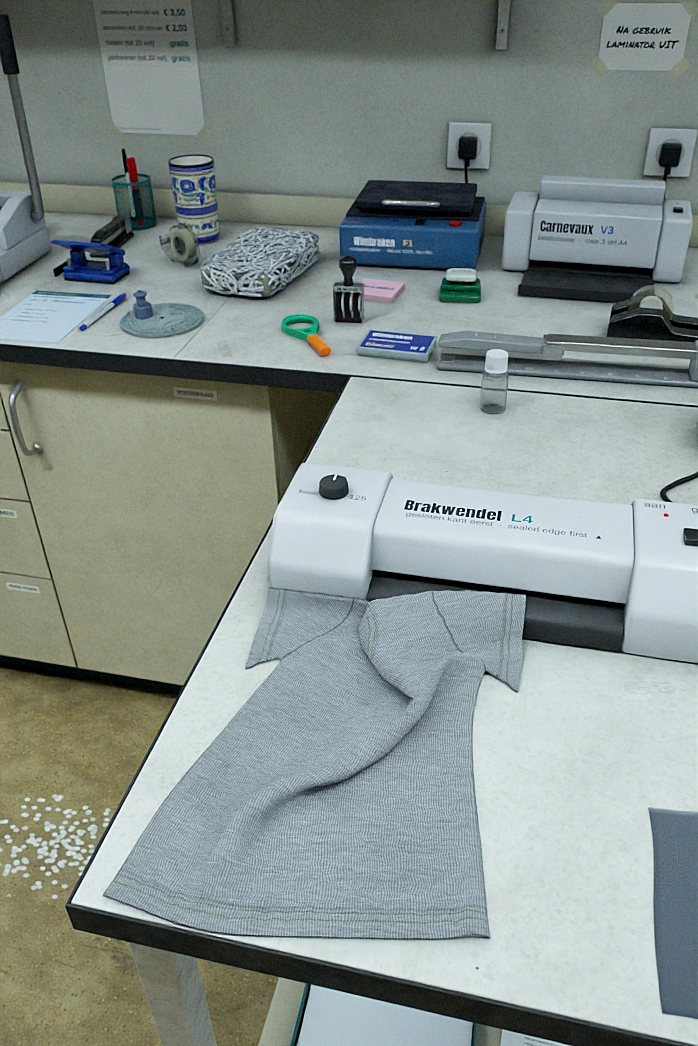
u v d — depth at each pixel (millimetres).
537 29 1591
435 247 1615
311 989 1179
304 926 600
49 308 1529
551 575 810
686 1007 554
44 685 2009
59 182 1979
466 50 1638
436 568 835
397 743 728
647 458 1090
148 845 654
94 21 1762
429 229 1599
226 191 1901
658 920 601
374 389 1256
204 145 1855
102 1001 1430
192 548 1633
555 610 816
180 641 1791
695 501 1012
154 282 1625
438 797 683
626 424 1160
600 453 1102
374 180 1749
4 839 1680
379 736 709
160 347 1388
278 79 1744
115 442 1529
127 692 1986
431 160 1765
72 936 1520
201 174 1717
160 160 1896
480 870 632
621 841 653
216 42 1731
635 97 1617
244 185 1884
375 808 676
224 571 1647
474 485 1048
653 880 627
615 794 687
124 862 645
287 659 810
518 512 848
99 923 623
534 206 1583
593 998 561
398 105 1720
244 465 1492
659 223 1510
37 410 1529
